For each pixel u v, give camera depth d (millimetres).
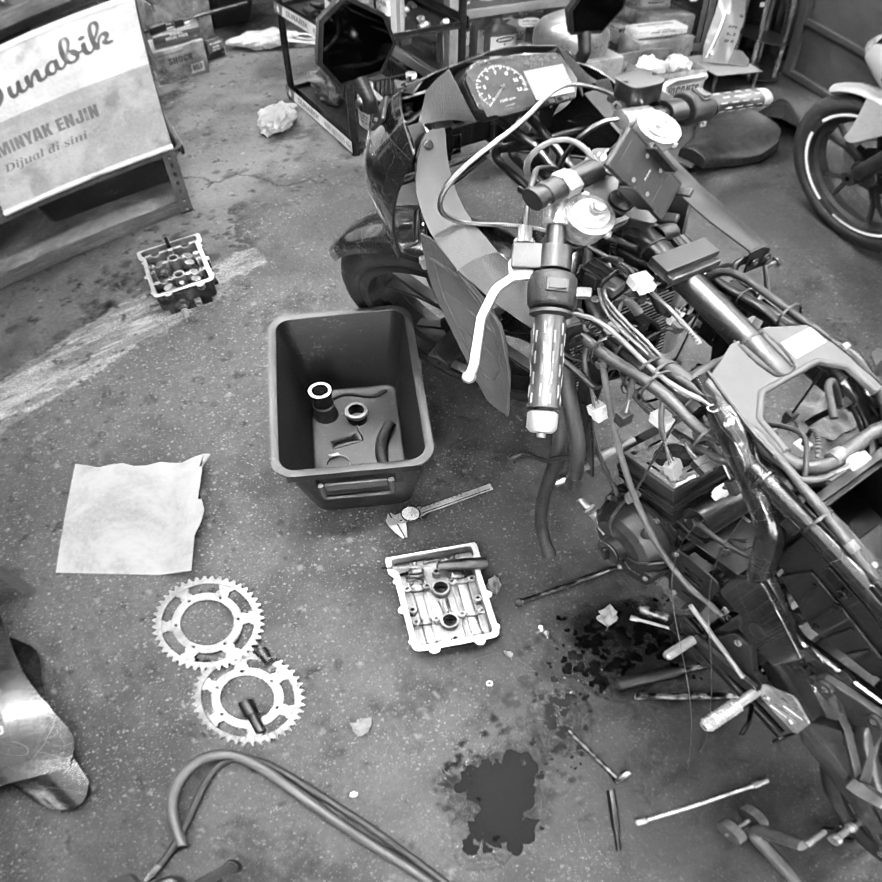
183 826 1179
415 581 1491
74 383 1775
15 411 1726
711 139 2260
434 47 2390
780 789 1231
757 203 2184
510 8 2125
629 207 869
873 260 2060
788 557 855
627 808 1231
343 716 1339
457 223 952
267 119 2320
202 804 1223
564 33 2084
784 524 783
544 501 1313
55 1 1255
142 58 1558
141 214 2049
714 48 2479
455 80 927
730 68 2526
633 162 773
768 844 1109
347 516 1577
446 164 967
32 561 1499
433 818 1226
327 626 1442
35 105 1500
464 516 1579
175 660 1382
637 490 1049
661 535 1112
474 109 928
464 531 1560
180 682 1366
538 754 1299
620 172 766
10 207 1731
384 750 1302
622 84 857
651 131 861
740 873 1126
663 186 819
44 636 1403
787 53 2640
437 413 1723
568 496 1606
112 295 1941
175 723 1316
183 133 2396
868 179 1855
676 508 1074
